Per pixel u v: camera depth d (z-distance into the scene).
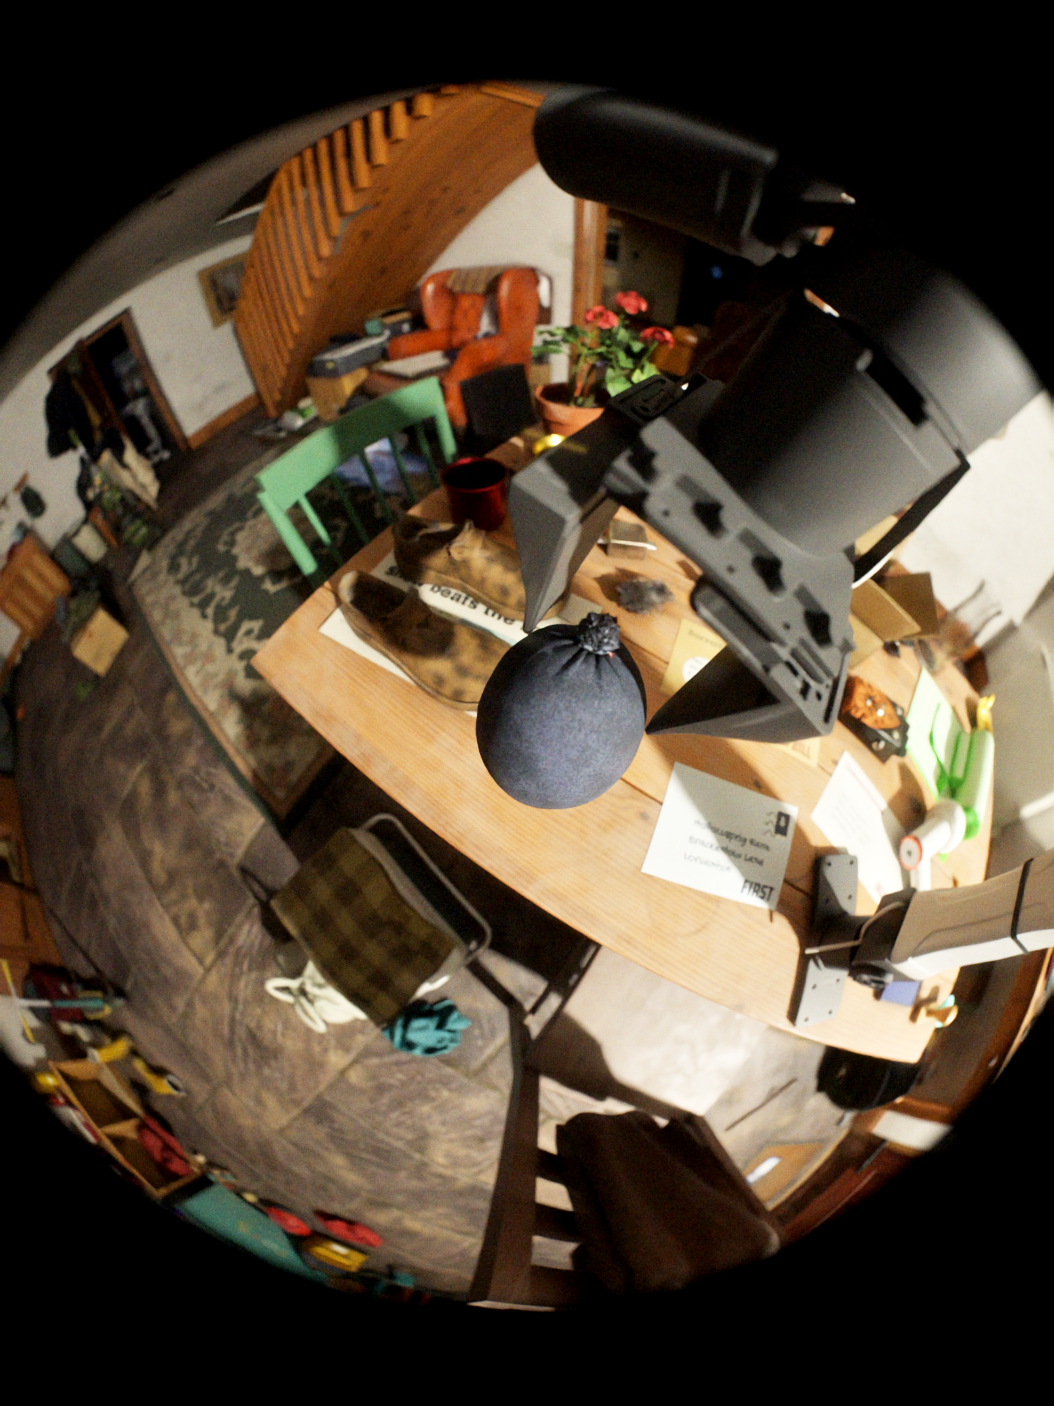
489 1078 0.722
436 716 0.391
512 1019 0.704
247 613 1.417
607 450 0.104
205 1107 0.495
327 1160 0.489
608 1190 0.130
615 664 0.150
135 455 1.671
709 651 0.415
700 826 0.333
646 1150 0.202
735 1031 0.429
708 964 0.275
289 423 2.252
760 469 0.067
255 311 1.320
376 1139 0.579
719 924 0.291
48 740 1.178
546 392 0.514
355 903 0.610
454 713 0.392
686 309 3.204
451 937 0.669
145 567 1.651
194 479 2.163
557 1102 0.674
